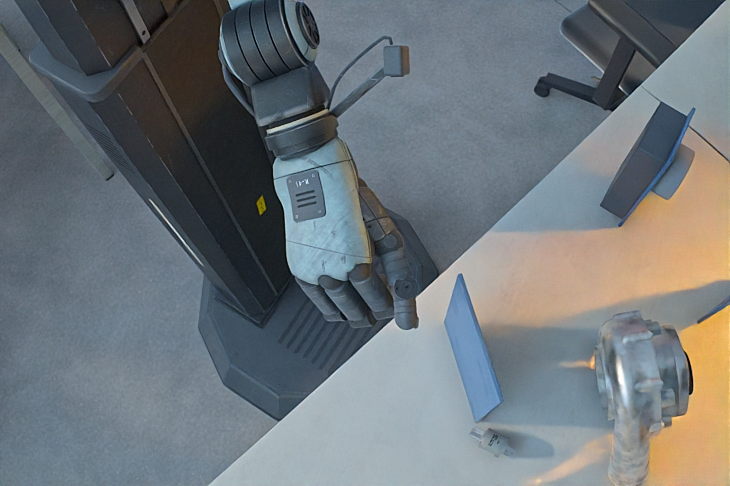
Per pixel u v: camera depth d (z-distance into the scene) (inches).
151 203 35.77
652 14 56.58
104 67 23.62
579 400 33.52
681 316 35.01
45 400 63.40
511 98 75.39
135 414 62.79
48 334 66.11
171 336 65.78
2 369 64.69
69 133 62.65
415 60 77.78
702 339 34.45
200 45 27.94
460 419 33.39
